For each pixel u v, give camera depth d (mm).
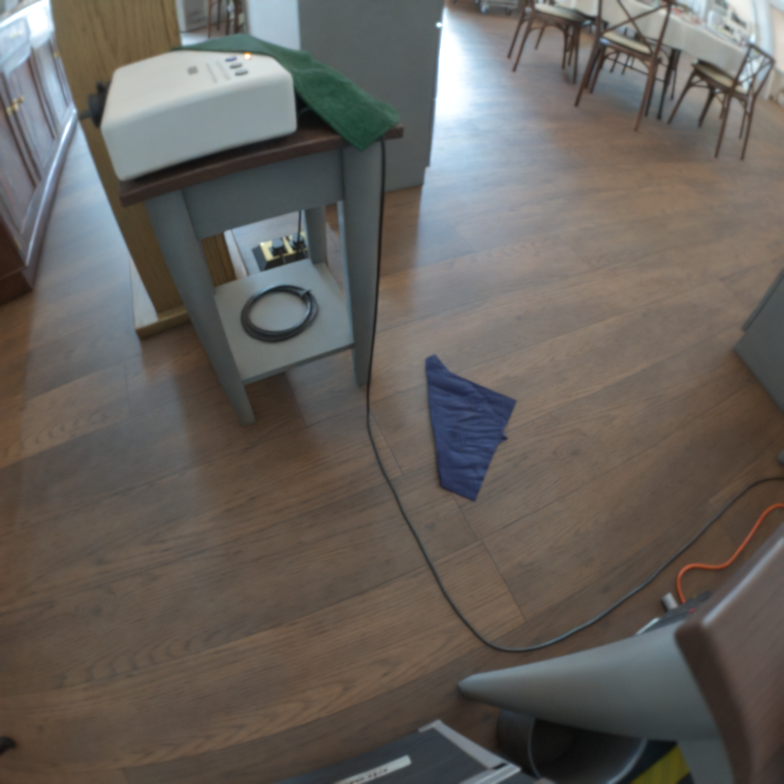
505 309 1240
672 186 1767
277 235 1397
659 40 1648
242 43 534
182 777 602
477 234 1425
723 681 101
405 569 855
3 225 1038
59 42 526
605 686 225
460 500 936
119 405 1035
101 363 1105
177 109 425
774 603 110
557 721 318
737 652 103
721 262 1462
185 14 3255
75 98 635
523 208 1530
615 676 211
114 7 530
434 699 719
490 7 4281
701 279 1387
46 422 998
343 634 782
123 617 765
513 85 2342
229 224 623
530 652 765
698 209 1676
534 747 657
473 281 1297
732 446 1016
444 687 731
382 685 732
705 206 1703
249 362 927
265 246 1319
